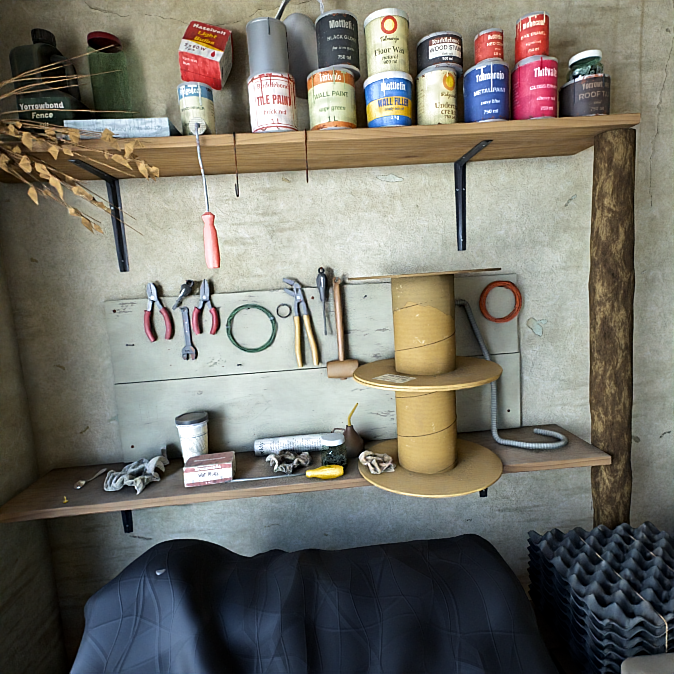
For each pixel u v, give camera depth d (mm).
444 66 1021
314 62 1122
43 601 1290
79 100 1105
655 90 1283
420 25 1217
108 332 1248
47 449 1298
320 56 1010
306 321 1260
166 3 1167
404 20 998
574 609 872
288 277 1280
